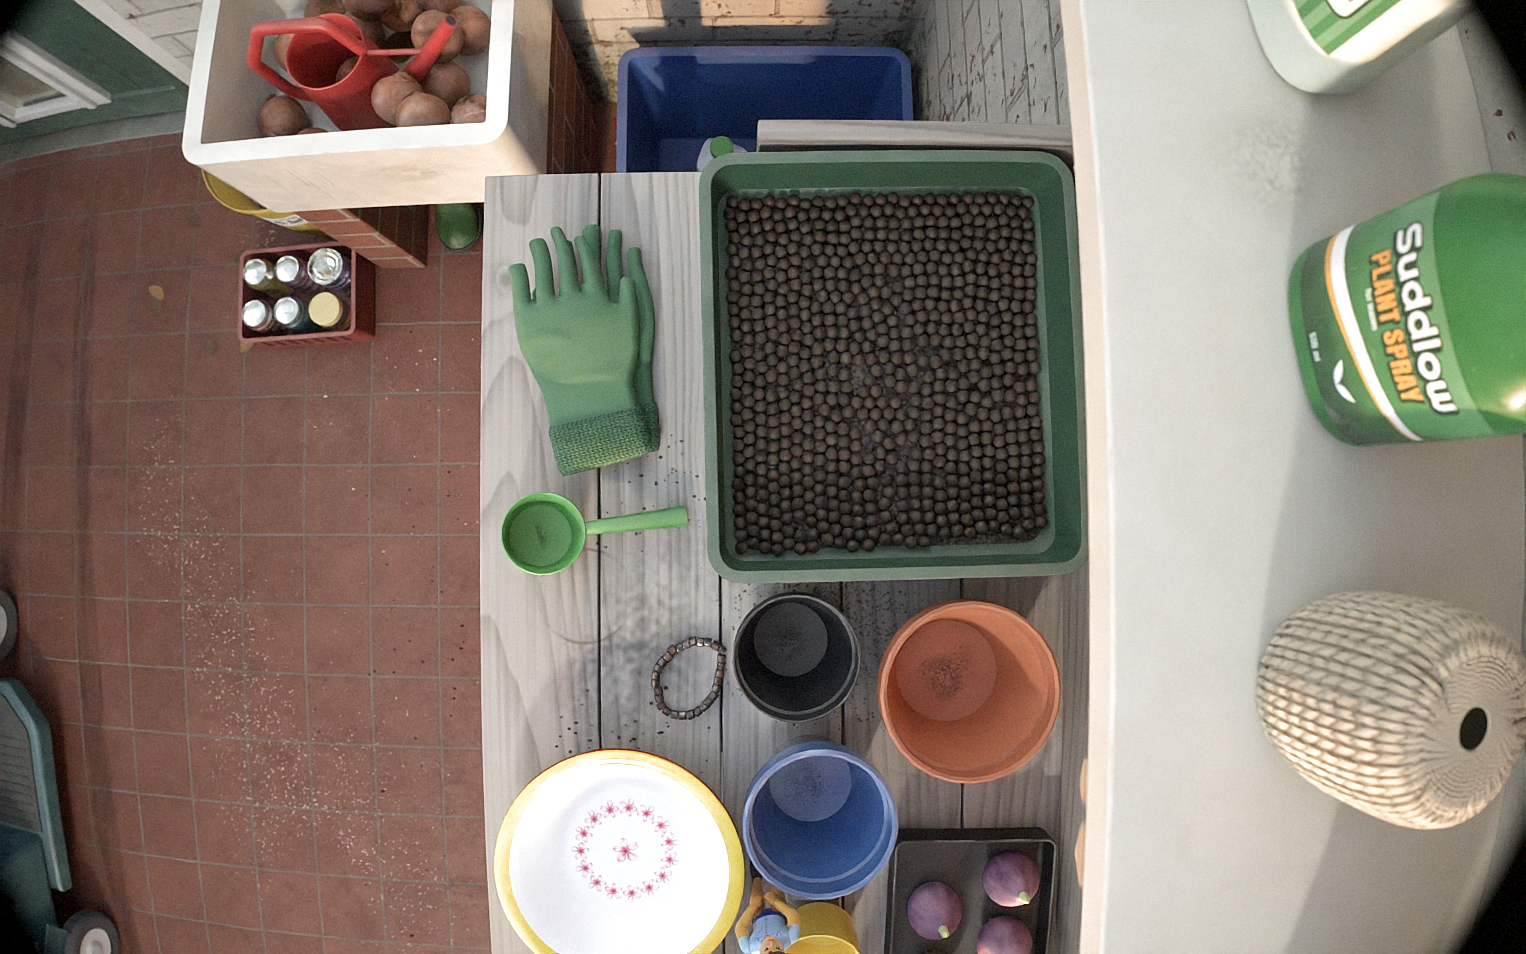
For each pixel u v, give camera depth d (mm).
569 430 639
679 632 681
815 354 638
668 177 696
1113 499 267
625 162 1295
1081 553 591
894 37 1356
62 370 1567
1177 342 269
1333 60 246
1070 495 608
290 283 1464
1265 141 272
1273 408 268
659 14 1283
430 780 1541
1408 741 194
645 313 667
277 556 1555
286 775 1538
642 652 681
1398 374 219
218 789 1536
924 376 637
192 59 1303
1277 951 261
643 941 643
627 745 678
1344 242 238
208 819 1533
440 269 1579
